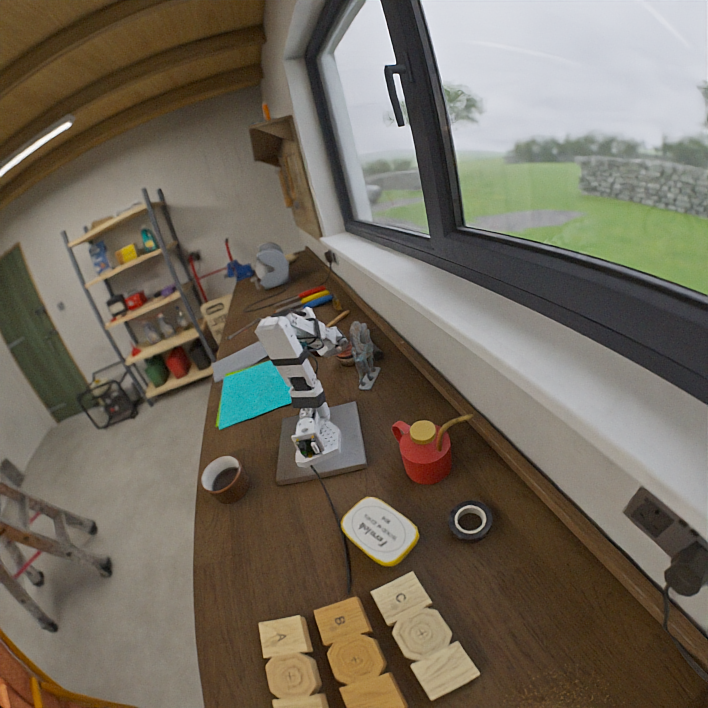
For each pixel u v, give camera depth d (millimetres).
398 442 531
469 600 263
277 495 465
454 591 278
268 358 906
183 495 1430
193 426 2014
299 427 490
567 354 344
